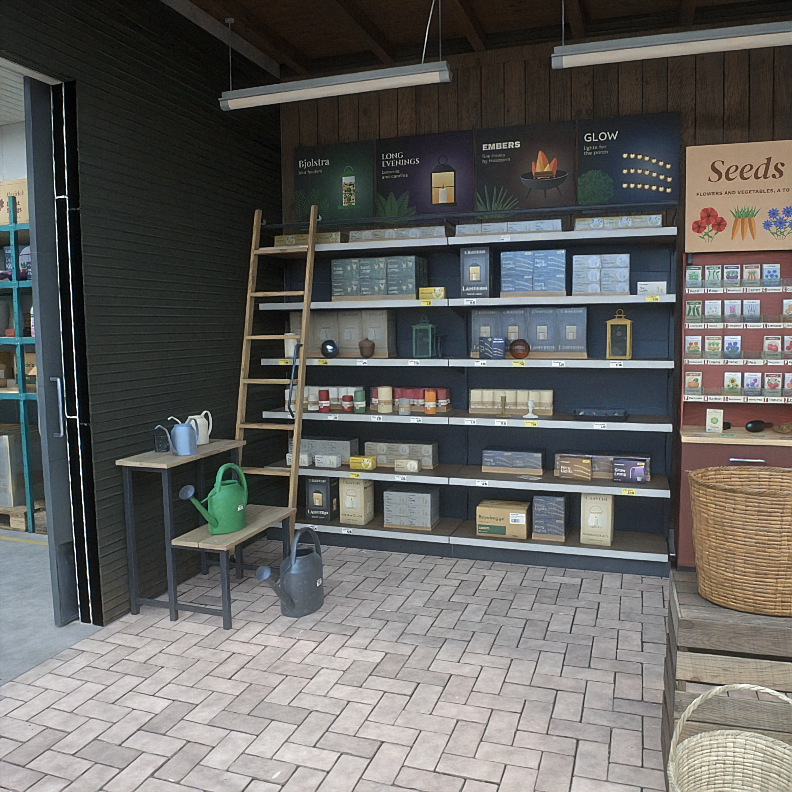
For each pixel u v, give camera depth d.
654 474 4.168
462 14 3.774
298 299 4.818
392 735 2.381
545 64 4.179
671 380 4.068
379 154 4.557
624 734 2.359
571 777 2.139
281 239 4.419
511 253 3.971
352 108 4.599
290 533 3.934
